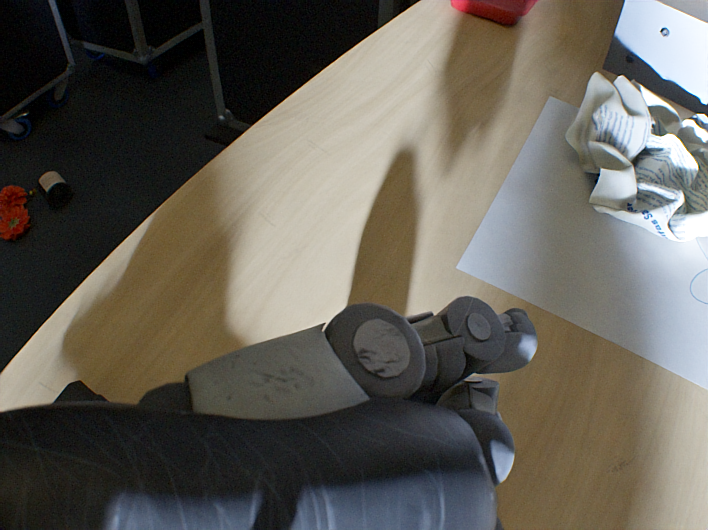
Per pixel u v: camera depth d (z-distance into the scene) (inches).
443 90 14.56
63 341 8.74
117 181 55.90
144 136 61.31
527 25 18.31
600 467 7.83
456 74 15.22
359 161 12.28
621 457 7.94
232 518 2.38
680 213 11.08
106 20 60.72
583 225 11.39
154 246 10.32
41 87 59.32
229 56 45.83
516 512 7.36
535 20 18.76
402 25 17.28
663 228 10.69
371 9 35.92
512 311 5.35
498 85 15.01
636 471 7.76
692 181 11.45
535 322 9.66
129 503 2.16
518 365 5.06
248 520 2.42
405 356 3.97
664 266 10.76
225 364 3.27
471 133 13.29
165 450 2.43
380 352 3.89
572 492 7.56
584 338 9.47
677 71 14.90
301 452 2.79
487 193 11.84
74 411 2.46
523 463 7.89
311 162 12.17
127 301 9.42
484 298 9.95
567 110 14.45
